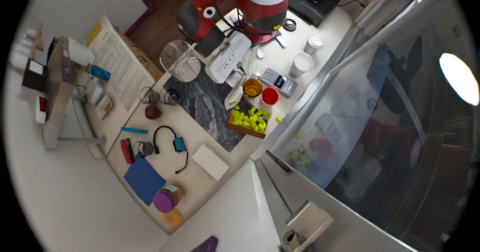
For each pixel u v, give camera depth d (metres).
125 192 0.639
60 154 0.341
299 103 0.714
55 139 0.286
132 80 0.739
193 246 0.253
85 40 0.815
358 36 0.734
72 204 0.254
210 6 0.386
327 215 0.102
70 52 0.509
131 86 0.734
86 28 1.049
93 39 0.804
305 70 0.624
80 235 0.181
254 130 0.647
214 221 0.313
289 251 0.114
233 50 0.491
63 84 0.262
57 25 0.537
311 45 0.638
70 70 0.324
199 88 0.726
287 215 0.177
